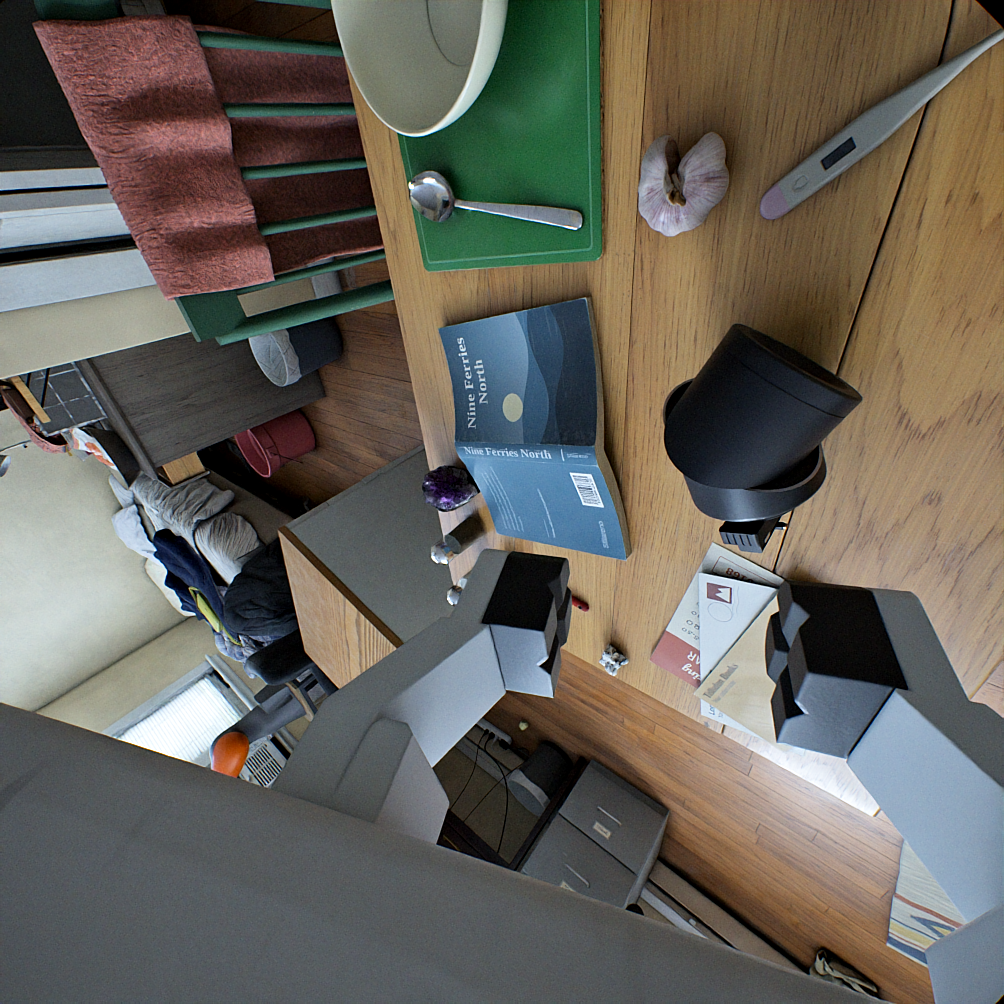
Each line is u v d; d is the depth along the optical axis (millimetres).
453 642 66
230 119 671
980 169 246
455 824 2274
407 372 1808
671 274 361
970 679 370
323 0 654
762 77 279
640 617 575
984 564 327
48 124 1662
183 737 3422
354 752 55
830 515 375
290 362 1810
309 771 54
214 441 1969
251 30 1465
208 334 673
